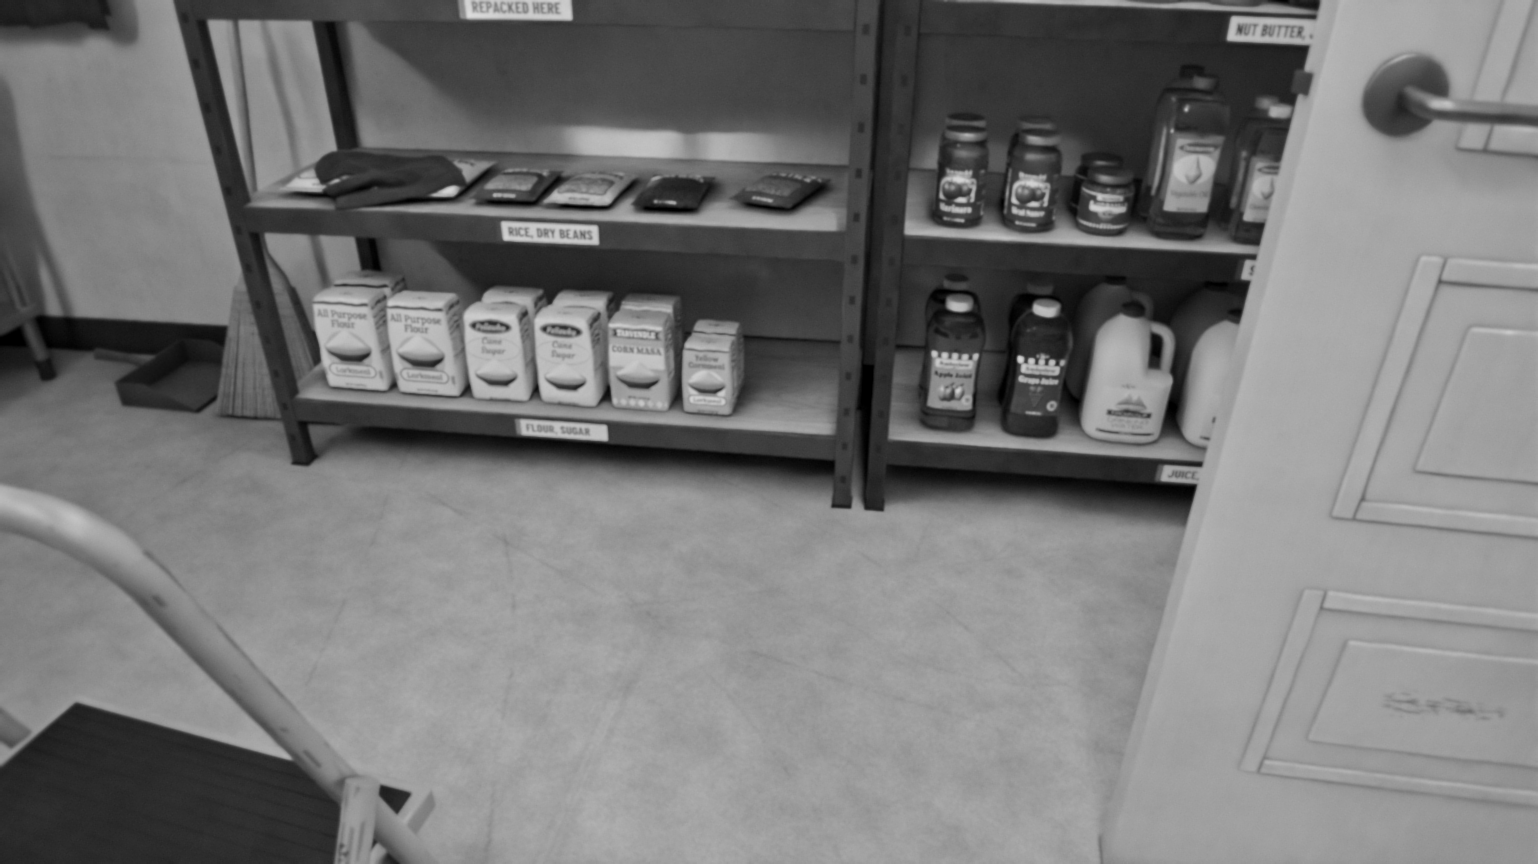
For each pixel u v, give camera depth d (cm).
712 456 216.2
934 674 158.7
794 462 214.4
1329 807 114.8
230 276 243.3
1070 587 178.1
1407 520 94.5
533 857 128.6
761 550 187.0
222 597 173.2
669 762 142.7
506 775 140.3
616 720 149.6
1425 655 101.6
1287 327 87.7
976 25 151.8
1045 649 163.9
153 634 164.6
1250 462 94.9
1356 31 75.3
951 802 136.9
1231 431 93.6
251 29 211.7
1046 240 169.2
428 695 153.6
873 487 196.0
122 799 78.9
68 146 231.0
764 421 197.2
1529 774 107.4
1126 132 200.1
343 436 222.3
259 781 80.7
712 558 184.7
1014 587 178.0
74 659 159.0
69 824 76.5
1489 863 114.9
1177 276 167.4
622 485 205.9
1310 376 89.6
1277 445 93.5
